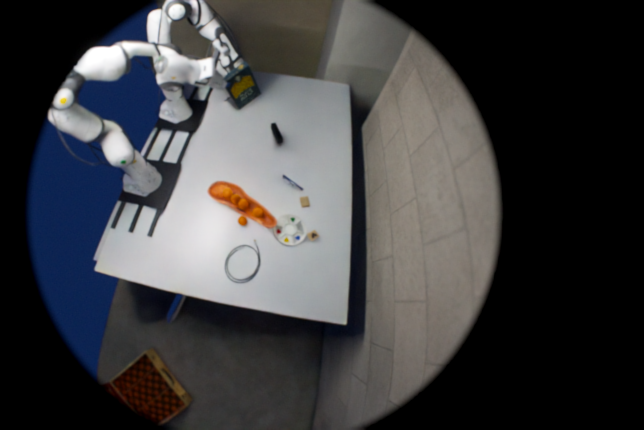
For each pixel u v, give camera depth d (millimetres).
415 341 645
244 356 1600
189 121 1307
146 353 1477
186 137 1288
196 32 2011
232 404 1456
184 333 1658
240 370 1558
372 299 1014
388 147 1072
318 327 1688
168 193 1107
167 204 1111
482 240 461
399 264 843
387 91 1126
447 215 613
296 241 1034
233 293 943
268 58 2215
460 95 557
